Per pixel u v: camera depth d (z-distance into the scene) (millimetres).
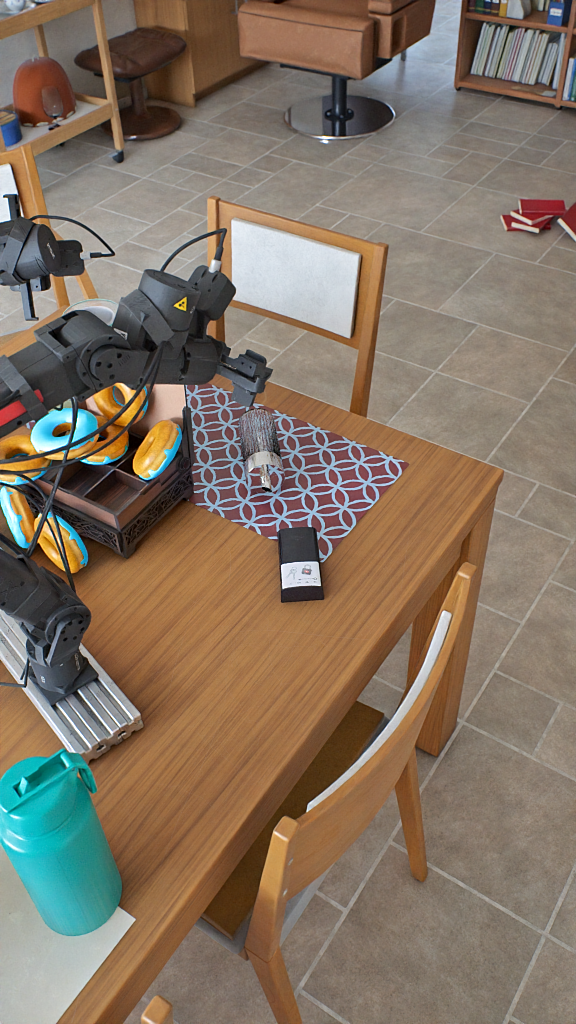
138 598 1280
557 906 1701
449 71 4952
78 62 4172
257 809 1057
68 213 3850
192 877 988
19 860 828
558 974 1614
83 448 1302
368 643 1211
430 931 1674
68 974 919
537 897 1713
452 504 1398
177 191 3972
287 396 1611
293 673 1179
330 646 1209
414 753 1486
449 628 1098
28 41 4073
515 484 2543
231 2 4599
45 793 810
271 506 1407
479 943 1656
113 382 903
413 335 3099
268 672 1182
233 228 1938
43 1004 900
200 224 3740
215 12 4528
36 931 951
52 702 1115
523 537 2393
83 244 3646
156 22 4493
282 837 894
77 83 4395
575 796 1859
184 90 4648
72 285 3414
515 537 2394
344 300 1876
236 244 1957
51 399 880
